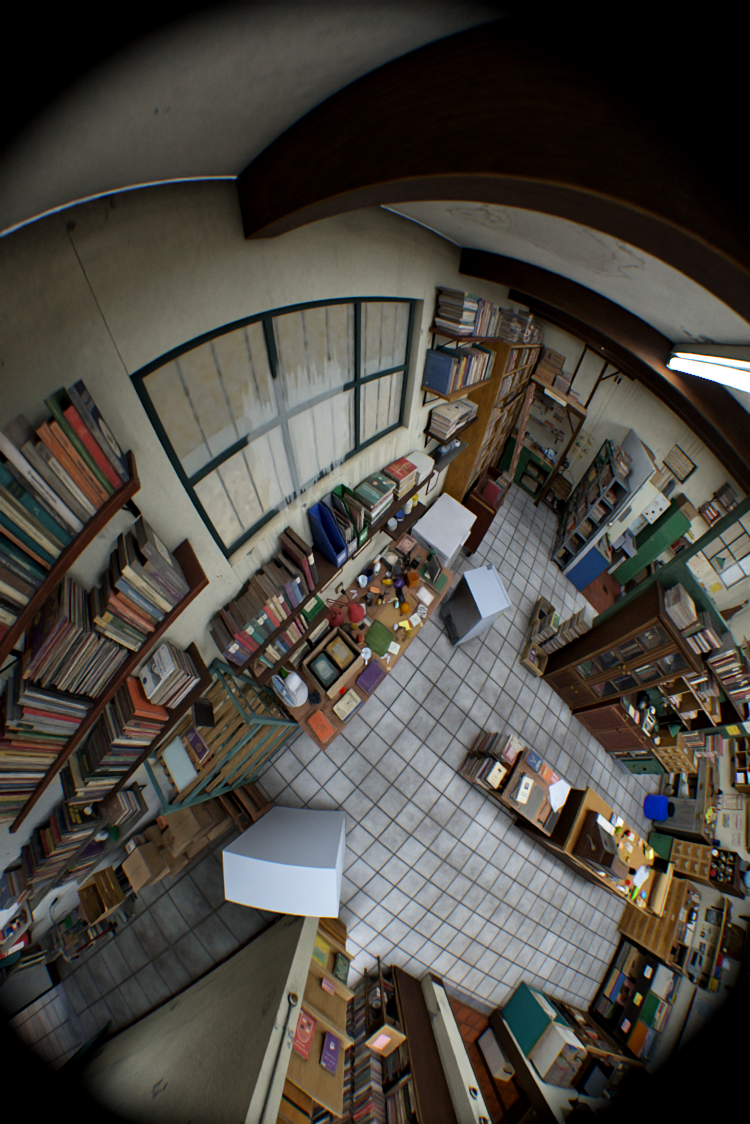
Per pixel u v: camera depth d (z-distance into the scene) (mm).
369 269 581
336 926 1273
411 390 1347
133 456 416
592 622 1953
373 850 1826
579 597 3233
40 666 255
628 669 1396
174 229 176
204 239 234
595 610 3106
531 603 3190
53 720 302
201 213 185
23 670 220
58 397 162
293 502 1216
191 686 911
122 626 468
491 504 2691
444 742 2395
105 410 312
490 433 2494
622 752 1745
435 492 2955
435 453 1991
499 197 98
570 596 3243
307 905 838
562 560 3464
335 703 1871
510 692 2613
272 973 597
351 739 2434
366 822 1989
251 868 930
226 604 1124
